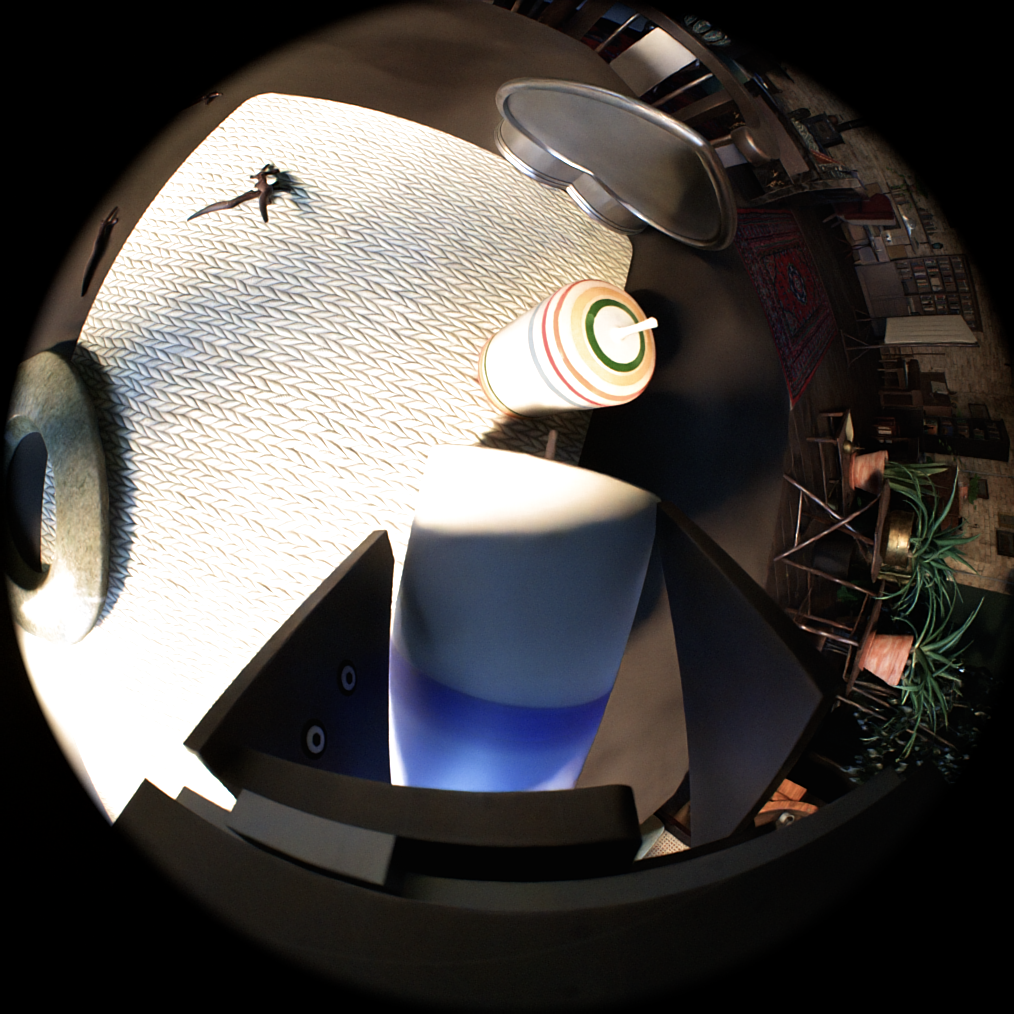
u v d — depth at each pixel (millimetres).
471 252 132
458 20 88
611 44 888
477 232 131
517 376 115
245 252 90
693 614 72
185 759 91
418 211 119
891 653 962
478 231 132
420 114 107
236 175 76
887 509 1225
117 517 79
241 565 108
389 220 114
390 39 78
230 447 102
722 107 344
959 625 1625
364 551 87
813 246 2060
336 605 70
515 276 142
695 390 203
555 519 81
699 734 64
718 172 58
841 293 2458
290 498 115
